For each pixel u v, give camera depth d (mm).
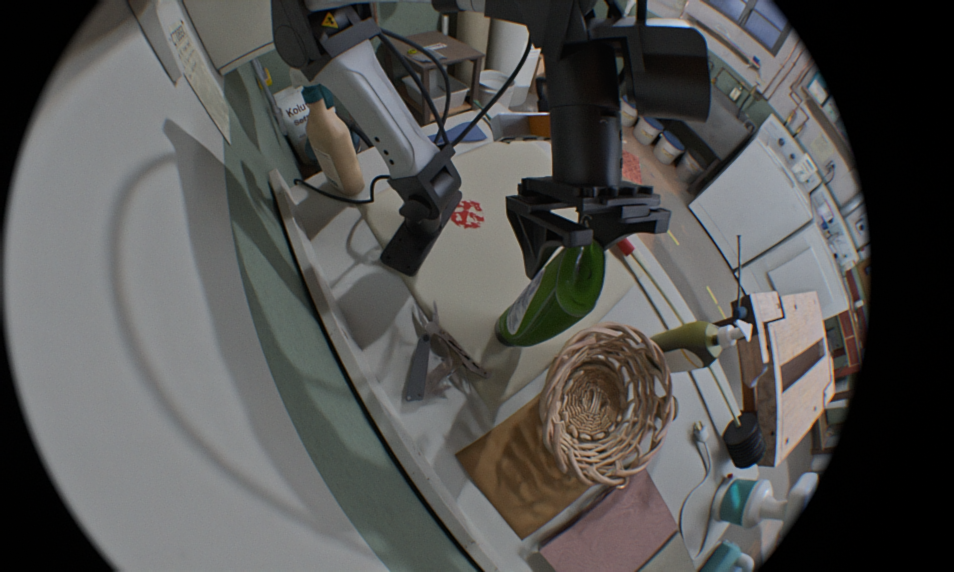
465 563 223
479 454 348
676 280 1397
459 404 379
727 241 1372
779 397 371
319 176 548
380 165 556
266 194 419
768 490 145
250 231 268
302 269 386
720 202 1312
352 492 162
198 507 50
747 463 226
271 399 150
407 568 133
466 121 618
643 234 1527
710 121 1176
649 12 1259
